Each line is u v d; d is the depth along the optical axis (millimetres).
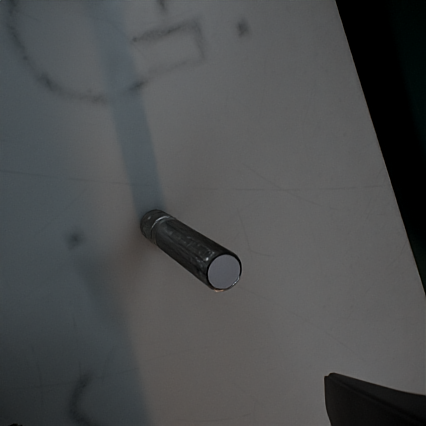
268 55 206
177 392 221
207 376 226
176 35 190
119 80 185
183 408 224
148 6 183
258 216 220
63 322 194
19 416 195
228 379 231
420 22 294
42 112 176
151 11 184
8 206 178
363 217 243
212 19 194
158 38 187
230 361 229
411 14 296
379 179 243
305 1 208
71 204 187
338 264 243
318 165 227
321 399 256
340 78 222
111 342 204
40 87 174
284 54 209
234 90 203
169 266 208
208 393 228
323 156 227
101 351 203
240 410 237
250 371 235
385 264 255
